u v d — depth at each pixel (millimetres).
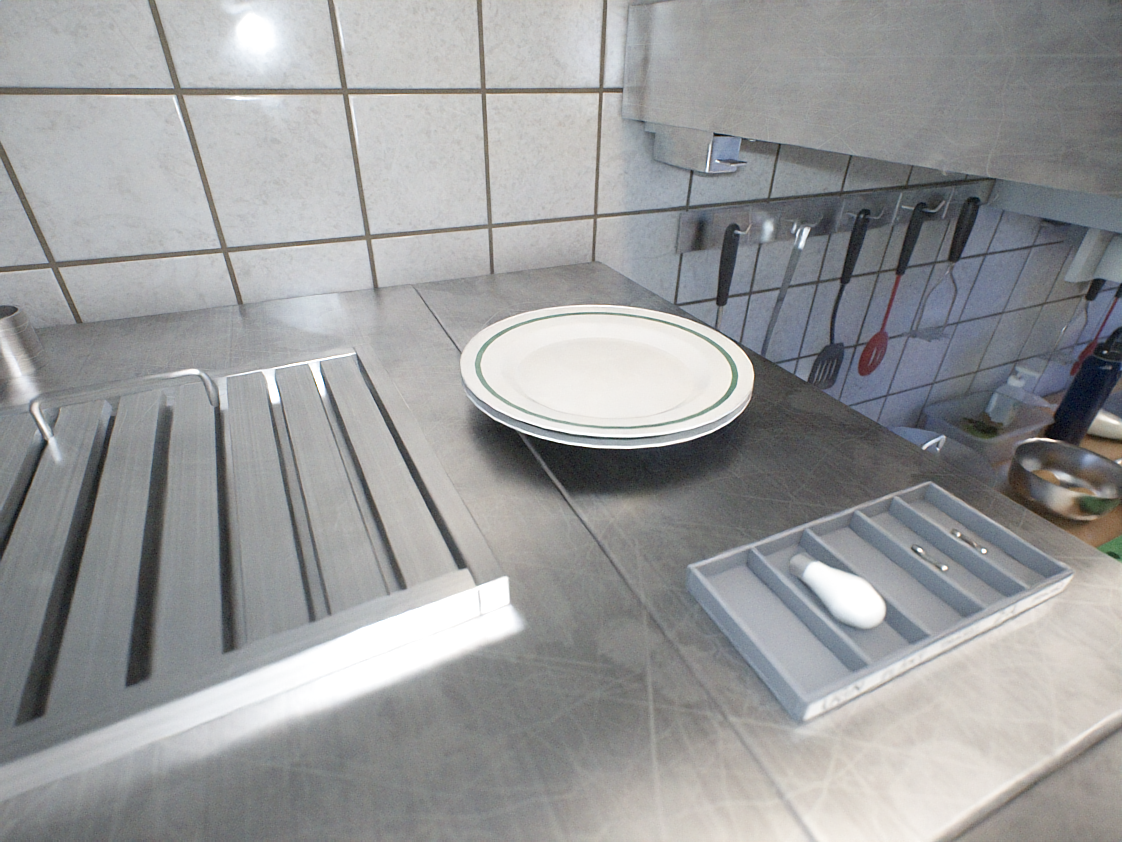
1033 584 317
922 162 413
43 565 298
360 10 584
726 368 477
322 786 228
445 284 733
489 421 457
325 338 588
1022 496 1203
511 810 221
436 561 304
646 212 829
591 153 752
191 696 239
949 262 1091
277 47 571
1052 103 339
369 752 239
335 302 674
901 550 323
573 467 407
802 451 427
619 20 688
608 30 689
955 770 236
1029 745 245
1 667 249
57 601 285
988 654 283
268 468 370
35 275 580
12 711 233
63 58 515
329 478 362
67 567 305
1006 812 228
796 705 249
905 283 1141
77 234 578
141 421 416
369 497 355
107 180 567
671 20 620
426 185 689
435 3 606
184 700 238
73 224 573
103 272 601
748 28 529
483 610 297
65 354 548
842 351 1071
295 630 265
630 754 239
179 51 544
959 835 223
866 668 257
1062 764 245
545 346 536
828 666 272
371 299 684
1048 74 338
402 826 216
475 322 629
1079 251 1017
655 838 214
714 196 861
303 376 477
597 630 291
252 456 381
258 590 286
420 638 286
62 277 590
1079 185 336
